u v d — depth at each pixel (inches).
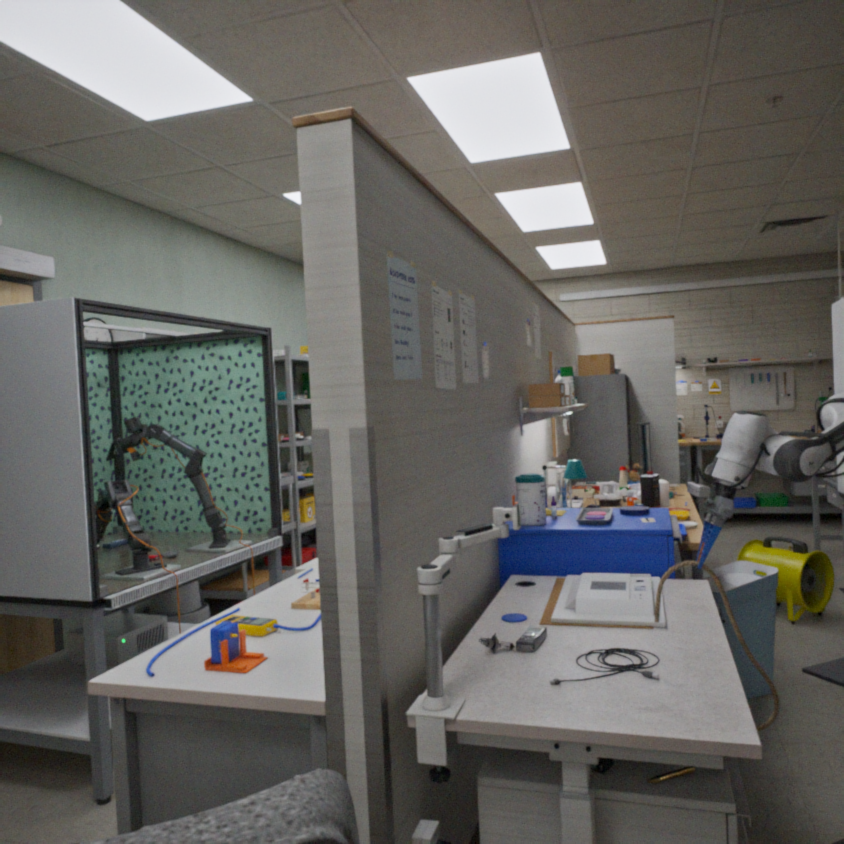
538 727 54.53
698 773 60.95
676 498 162.33
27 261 139.66
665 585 92.54
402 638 63.21
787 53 115.12
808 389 294.05
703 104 134.57
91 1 92.27
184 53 106.66
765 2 99.57
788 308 295.08
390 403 62.59
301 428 259.19
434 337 76.39
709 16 103.02
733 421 68.66
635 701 58.06
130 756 67.16
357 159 57.41
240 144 142.80
